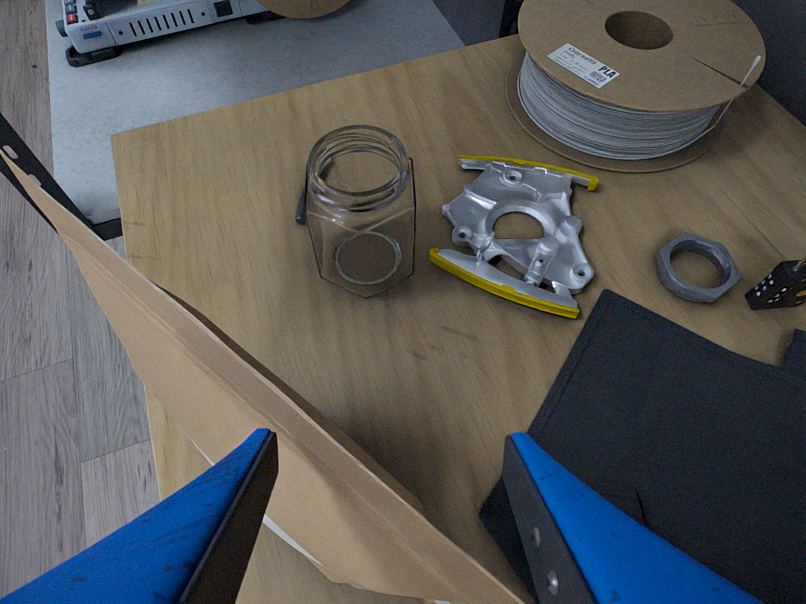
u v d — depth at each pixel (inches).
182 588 2.52
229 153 17.88
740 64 15.99
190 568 2.64
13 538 38.87
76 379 45.32
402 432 12.92
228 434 5.95
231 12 30.86
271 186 17.09
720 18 17.22
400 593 5.02
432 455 12.63
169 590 2.46
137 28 29.60
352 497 4.49
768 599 10.60
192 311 7.00
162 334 5.77
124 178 17.34
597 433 12.77
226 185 17.13
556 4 17.70
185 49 30.68
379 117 18.71
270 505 6.42
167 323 5.12
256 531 3.62
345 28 31.56
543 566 3.11
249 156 17.79
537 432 12.82
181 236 16.08
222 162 17.66
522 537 3.62
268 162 17.64
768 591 10.67
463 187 16.98
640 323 14.33
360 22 31.85
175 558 2.64
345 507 4.90
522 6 17.66
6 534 39.01
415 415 13.13
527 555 3.49
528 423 13.00
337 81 19.75
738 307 14.61
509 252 15.23
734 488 11.86
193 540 2.80
